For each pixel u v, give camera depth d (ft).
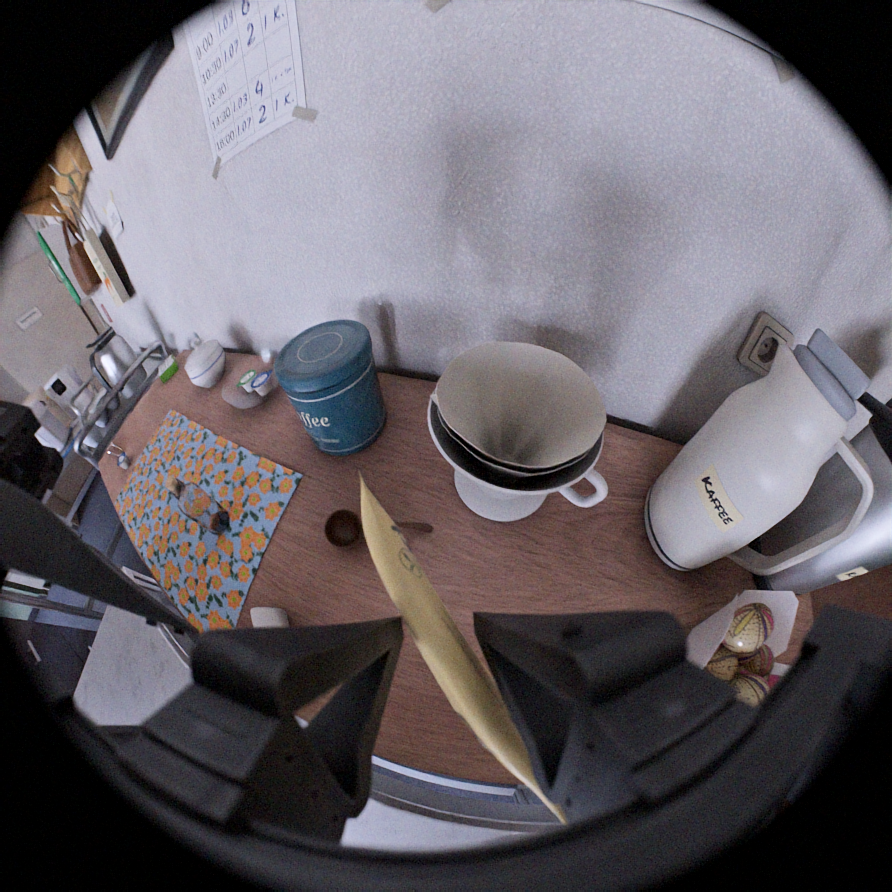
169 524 0.762
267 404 1.223
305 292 1.128
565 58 0.192
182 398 1.286
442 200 0.706
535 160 0.519
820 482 0.391
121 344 1.216
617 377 1.057
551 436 0.824
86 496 2.903
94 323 2.475
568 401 0.782
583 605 0.722
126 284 1.193
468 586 0.779
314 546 0.828
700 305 0.666
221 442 1.065
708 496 0.551
